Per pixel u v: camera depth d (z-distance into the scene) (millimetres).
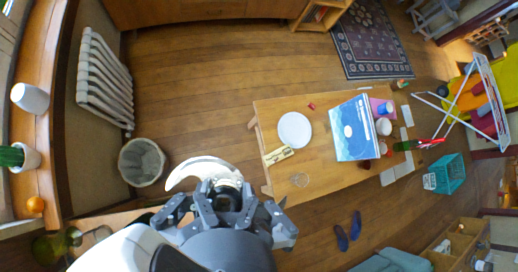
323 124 1141
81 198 599
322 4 1421
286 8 1412
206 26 1567
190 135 1377
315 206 1508
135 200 1051
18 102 333
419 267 1030
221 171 289
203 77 1478
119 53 1221
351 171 1134
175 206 174
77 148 640
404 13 2498
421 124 2047
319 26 1808
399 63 2132
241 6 1301
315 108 1148
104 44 757
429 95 2220
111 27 1072
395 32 2263
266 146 1031
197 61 1490
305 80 1700
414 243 1718
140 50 1388
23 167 330
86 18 740
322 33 1873
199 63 1491
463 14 2005
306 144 1090
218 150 1407
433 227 1839
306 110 1130
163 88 1386
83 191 624
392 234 1656
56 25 474
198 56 1499
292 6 1397
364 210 1617
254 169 1446
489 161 2611
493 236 1566
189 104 1415
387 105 1234
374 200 1664
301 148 1078
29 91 356
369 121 852
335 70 1814
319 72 1758
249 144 1471
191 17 1286
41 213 377
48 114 433
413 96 2097
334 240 1494
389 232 1650
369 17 2160
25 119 404
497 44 3572
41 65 443
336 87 1776
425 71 2307
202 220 160
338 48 1878
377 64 1998
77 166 619
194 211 201
